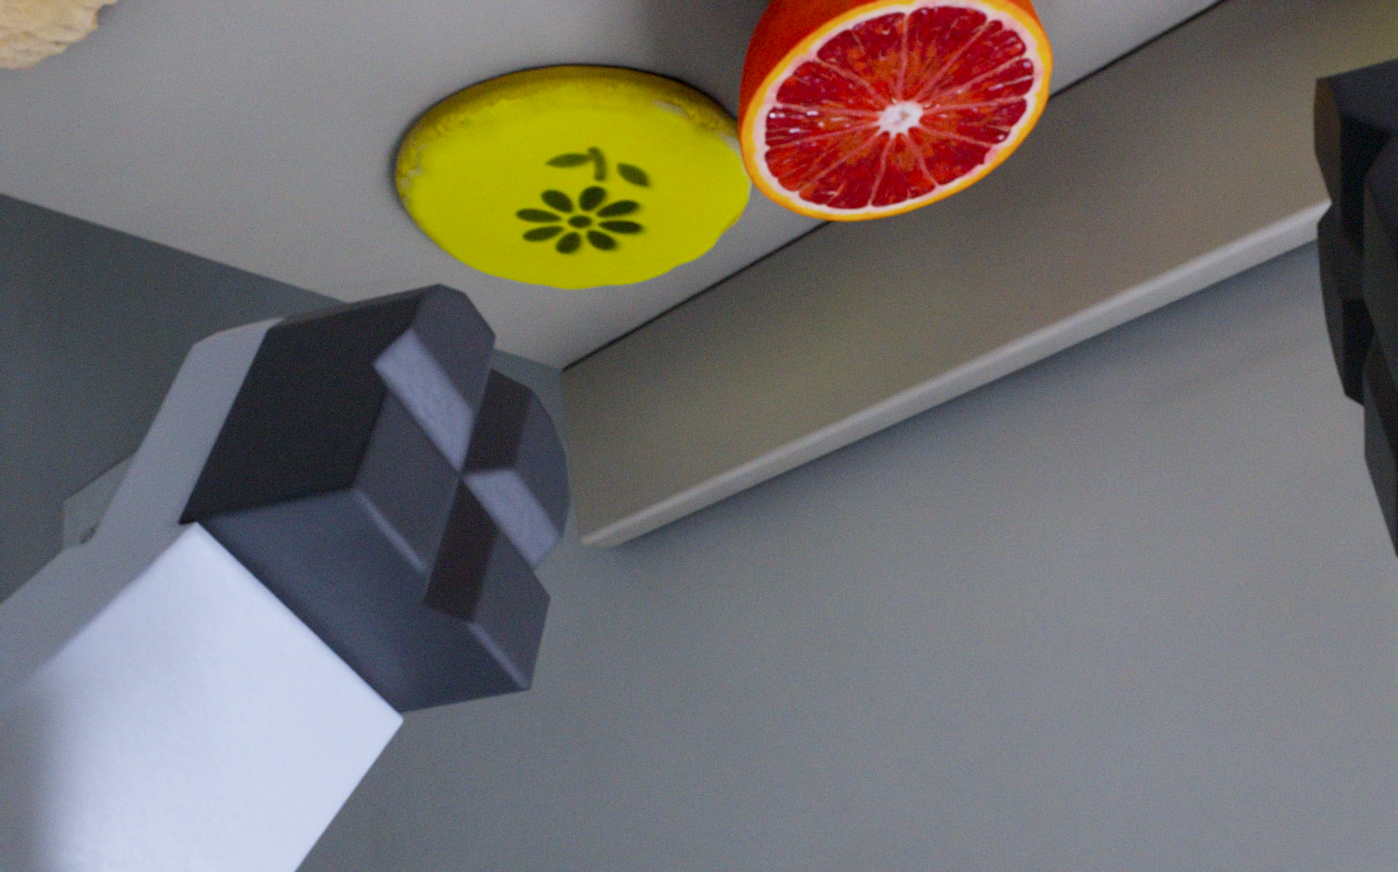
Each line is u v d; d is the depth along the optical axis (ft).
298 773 0.228
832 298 1.364
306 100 1.070
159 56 0.995
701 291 1.485
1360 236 0.197
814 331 1.372
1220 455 1.159
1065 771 1.204
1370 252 0.180
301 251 1.273
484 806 1.672
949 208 1.291
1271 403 1.138
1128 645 1.185
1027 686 1.239
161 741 0.205
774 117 0.973
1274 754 1.094
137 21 0.958
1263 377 1.146
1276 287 1.151
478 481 0.241
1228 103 1.131
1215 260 1.123
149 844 0.207
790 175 1.042
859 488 1.390
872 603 1.359
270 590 0.216
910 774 1.302
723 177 1.213
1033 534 1.259
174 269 2.385
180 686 0.205
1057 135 1.229
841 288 1.358
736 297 1.446
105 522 0.208
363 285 1.350
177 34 0.977
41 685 0.187
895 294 1.316
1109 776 1.178
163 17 0.959
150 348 2.396
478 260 1.285
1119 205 1.180
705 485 1.436
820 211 1.094
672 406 1.481
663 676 1.520
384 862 1.777
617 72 1.090
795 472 1.446
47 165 1.090
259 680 0.217
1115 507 1.212
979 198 1.272
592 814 1.556
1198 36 1.157
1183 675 1.150
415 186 1.158
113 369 2.473
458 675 0.235
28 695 0.186
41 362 2.671
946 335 1.272
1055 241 1.214
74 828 0.197
